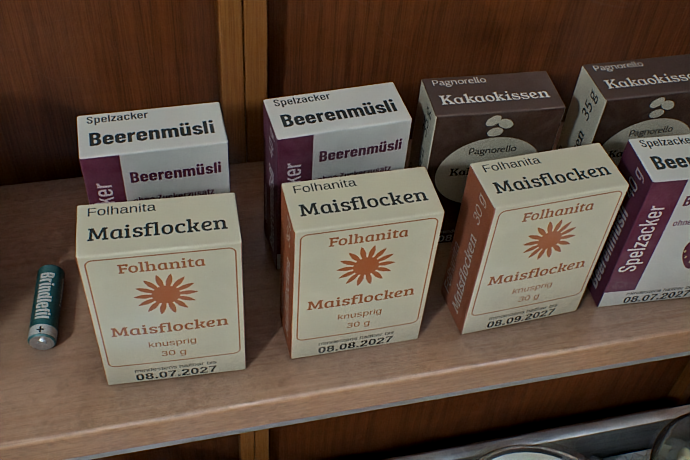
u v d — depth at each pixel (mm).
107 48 506
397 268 435
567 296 493
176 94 541
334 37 537
